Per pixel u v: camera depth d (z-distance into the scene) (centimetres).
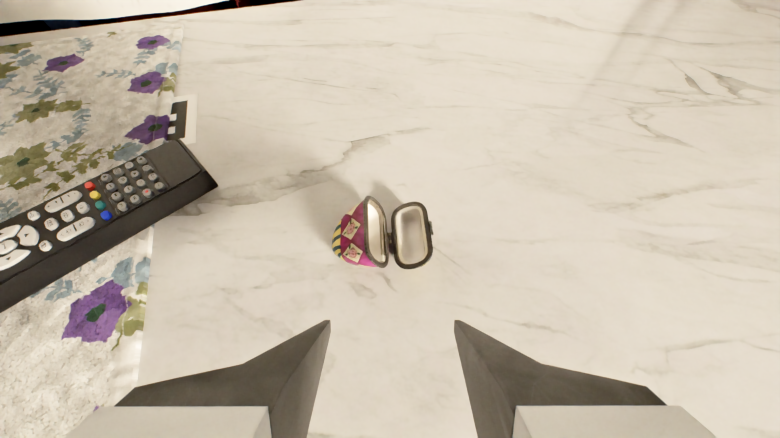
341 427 14.6
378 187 22.5
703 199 22.3
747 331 17.2
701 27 36.4
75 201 18.4
